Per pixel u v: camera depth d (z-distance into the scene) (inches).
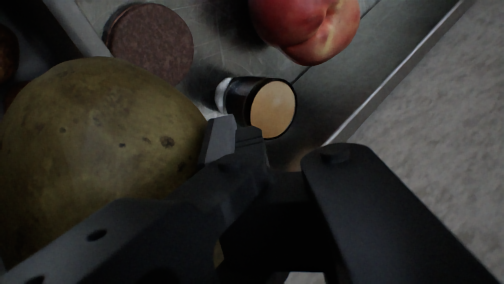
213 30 14.01
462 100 13.88
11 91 10.16
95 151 3.81
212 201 2.61
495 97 13.39
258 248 3.01
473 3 17.39
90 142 3.82
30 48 10.86
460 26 16.67
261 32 13.48
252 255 3.05
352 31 13.62
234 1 14.19
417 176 12.49
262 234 2.95
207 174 3.04
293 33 12.68
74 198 3.77
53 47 10.60
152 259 2.08
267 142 14.86
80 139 3.80
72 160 3.76
